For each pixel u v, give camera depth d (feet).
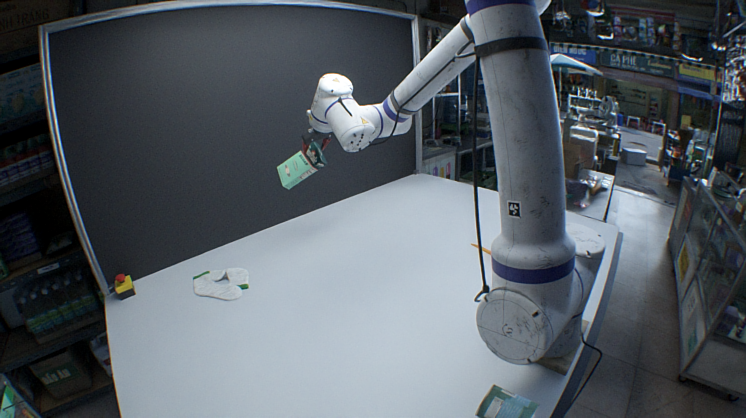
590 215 4.904
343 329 2.706
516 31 1.211
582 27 10.503
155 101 3.080
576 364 1.978
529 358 1.498
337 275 3.499
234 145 3.991
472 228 4.329
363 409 1.920
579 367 1.942
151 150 3.215
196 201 3.809
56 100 2.183
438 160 8.212
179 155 3.493
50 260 3.204
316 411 1.908
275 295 3.190
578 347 2.062
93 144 2.662
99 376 4.174
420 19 9.178
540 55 1.235
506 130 1.410
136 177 3.157
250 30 3.620
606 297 2.623
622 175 14.909
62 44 2.024
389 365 2.293
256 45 3.756
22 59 2.473
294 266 3.701
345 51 4.764
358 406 1.946
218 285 3.305
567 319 1.543
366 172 5.808
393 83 5.681
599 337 5.074
